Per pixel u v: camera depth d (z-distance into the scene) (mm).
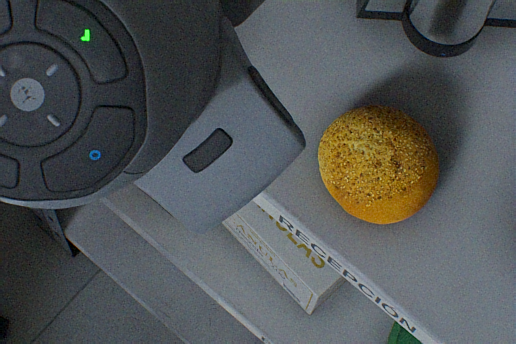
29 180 345
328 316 1087
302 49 758
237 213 1033
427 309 705
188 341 1475
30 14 329
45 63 334
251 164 489
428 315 704
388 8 750
